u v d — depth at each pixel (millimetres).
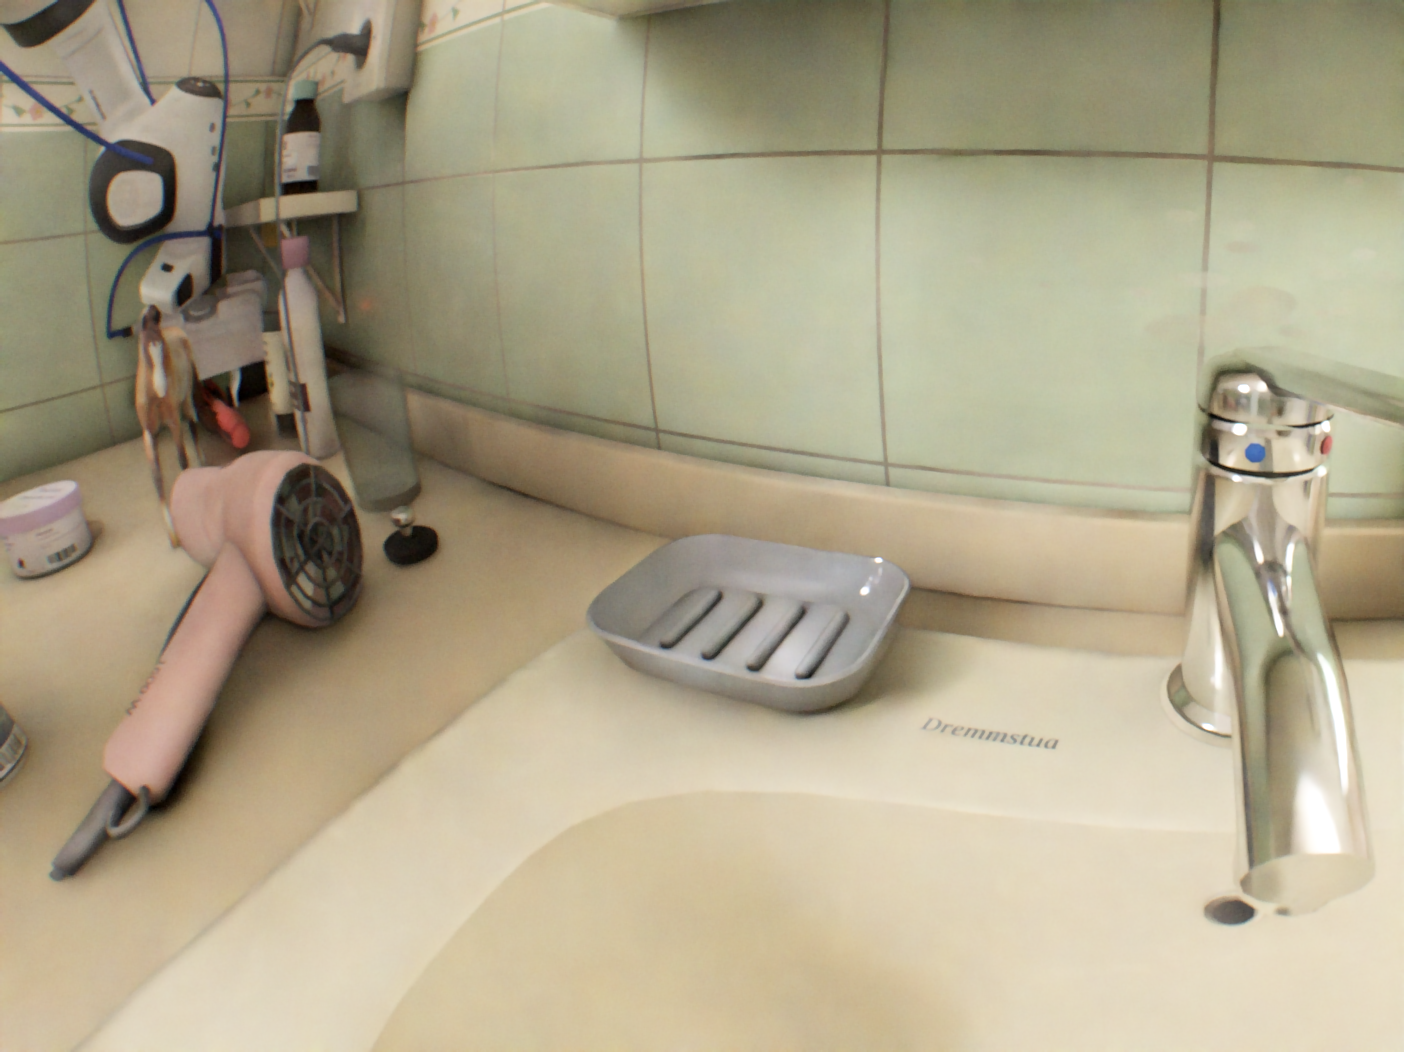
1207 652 206
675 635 207
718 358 311
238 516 85
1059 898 170
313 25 297
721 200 299
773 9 285
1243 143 285
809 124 292
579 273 309
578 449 308
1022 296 299
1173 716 213
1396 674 237
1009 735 200
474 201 308
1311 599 149
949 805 168
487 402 327
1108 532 295
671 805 143
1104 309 298
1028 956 170
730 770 160
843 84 289
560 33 290
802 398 311
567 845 110
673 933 127
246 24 205
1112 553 297
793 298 304
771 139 294
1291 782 96
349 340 336
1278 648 126
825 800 163
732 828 153
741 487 303
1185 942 169
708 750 164
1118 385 302
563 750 140
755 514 305
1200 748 199
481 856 82
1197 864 167
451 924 52
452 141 303
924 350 304
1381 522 297
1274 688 117
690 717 177
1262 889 88
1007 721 206
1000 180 292
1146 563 297
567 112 297
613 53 291
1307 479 194
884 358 306
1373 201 286
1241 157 286
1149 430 304
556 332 315
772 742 176
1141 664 244
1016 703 216
